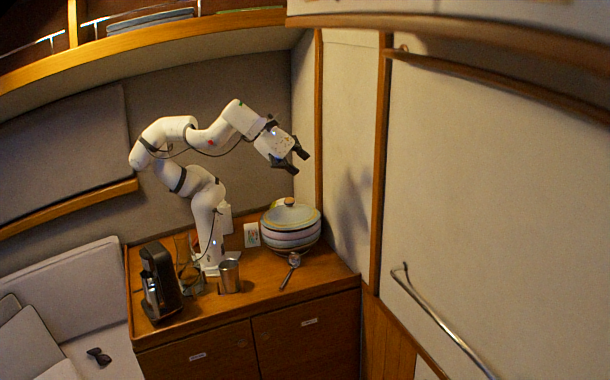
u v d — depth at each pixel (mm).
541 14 308
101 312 1761
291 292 1516
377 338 1650
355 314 1715
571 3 274
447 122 920
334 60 1275
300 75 1560
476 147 870
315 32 1273
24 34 910
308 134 1669
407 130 1068
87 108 1254
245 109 1136
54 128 1219
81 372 1616
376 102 1112
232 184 1861
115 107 1321
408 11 467
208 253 1596
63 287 1600
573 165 669
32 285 1506
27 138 1169
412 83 974
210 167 1754
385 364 1656
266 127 1169
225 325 1461
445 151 966
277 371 1701
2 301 1401
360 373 1942
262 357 1620
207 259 1614
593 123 596
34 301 1545
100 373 1622
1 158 1140
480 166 882
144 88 1368
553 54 318
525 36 334
